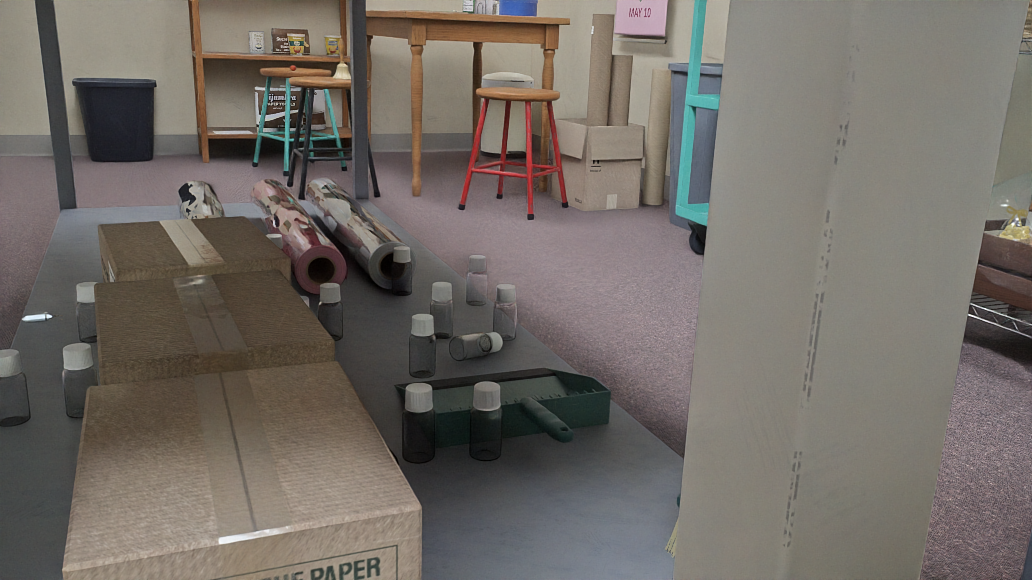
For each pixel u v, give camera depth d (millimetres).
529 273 2703
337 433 753
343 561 635
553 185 3889
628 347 2105
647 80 4082
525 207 3686
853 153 229
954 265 253
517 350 1480
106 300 1075
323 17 4779
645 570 892
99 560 571
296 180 4088
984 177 248
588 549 924
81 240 2073
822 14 229
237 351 933
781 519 259
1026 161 2364
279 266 1296
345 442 738
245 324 1010
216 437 738
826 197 232
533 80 5013
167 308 1054
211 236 1401
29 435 1127
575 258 2900
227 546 598
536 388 1317
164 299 1086
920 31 226
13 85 4343
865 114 227
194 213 1970
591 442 1162
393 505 645
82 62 4422
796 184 243
